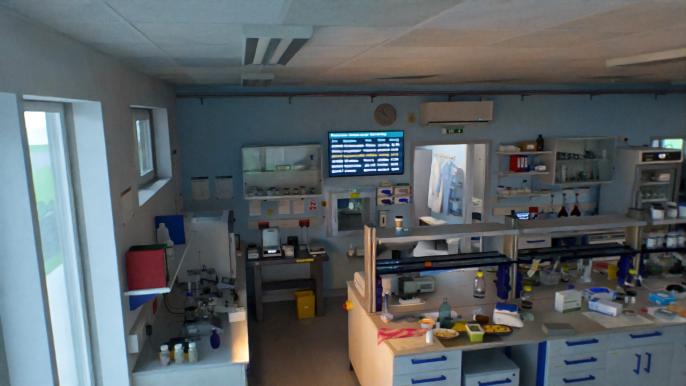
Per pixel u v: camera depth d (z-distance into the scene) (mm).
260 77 4356
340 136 6391
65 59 2224
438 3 1678
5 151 1734
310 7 1708
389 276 4388
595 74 5157
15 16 1740
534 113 6933
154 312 3668
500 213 7045
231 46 2642
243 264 5390
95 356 2995
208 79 4982
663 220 4300
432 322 3679
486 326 3678
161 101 4901
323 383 4625
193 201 6242
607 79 6044
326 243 6680
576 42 2697
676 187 6736
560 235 6497
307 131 6364
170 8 1687
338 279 6805
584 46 2874
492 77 5355
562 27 2206
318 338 5556
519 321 3680
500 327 3665
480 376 3546
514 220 4126
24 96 1931
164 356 3205
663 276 4778
